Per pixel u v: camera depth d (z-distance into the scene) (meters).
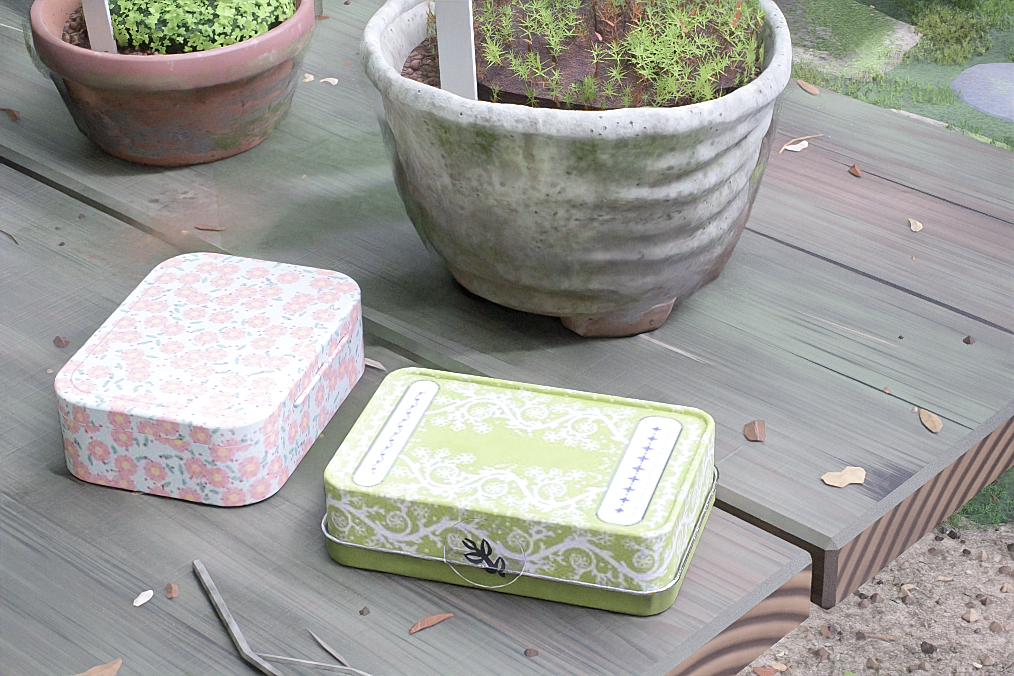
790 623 0.712
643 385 0.789
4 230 0.896
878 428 0.764
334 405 0.776
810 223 0.885
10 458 0.761
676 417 0.723
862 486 0.736
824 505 0.727
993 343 0.808
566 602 0.687
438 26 0.774
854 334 0.815
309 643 0.675
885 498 0.730
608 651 0.669
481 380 0.741
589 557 0.677
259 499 0.735
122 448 0.734
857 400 0.778
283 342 0.758
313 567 0.707
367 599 0.693
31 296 0.852
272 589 0.698
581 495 0.688
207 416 0.722
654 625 0.679
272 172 0.932
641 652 0.669
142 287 0.792
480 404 0.732
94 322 0.835
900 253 0.863
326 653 0.671
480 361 0.805
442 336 0.820
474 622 0.682
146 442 0.730
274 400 0.729
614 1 0.800
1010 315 0.823
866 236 0.875
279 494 0.740
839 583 0.720
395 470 0.702
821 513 0.724
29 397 0.793
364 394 0.790
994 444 0.771
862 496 0.731
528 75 0.770
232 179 0.927
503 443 0.713
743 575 0.699
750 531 0.718
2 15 1.074
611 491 0.690
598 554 0.675
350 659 0.669
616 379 0.793
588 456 0.706
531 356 0.807
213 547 0.717
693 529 0.705
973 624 1.472
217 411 0.723
